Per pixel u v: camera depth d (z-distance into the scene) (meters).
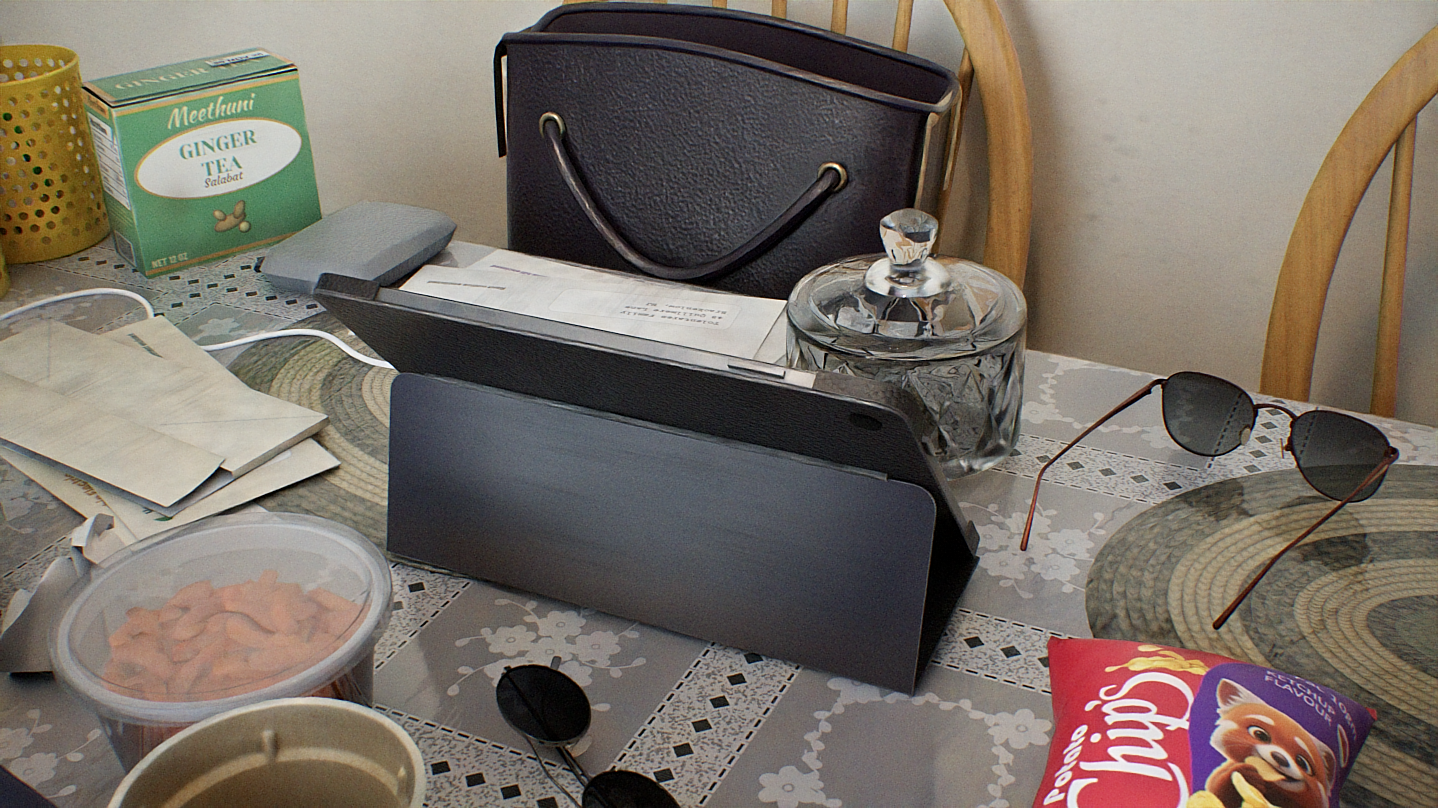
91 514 0.782
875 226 1.114
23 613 0.652
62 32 1.749
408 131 1.619
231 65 1.054
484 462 0.705
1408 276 1.282
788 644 0.662
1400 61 1.050
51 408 0.864
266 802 0.526
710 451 0.656
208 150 1.036
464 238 1.651
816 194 1.101
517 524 0.705
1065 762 0.512
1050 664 0.596
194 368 0.912
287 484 0.797
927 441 0.585
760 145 1.125
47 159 1.049
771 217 1.128
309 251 1.007
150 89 1.010
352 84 1.621
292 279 1.001
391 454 0.726
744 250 1.119
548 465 0.691
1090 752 0.506
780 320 0.949
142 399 0.870
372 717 0.513
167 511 0.776
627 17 1.266
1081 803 0.487
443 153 1.614
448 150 1.610
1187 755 0.493
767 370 0.570
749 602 0.665
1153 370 1.407
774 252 1.132
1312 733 0.519
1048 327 1.430
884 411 0.555
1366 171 1.075
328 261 0.994
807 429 0.603
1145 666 0.539
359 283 0.638
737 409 0.608
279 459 0.817
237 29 1.649
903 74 1.201
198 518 0.772
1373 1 1.202
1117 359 1.416
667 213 1.152
